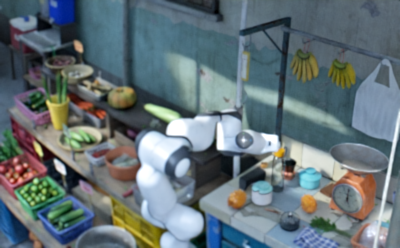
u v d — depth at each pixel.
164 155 1.533
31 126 2.831
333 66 2.420
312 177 2.588
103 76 4.476
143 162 1.574
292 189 2.579
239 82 2.462
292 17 3.349
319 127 3.458
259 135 1.964
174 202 1.662
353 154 2.495
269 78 3.547
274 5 3.390
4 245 2.512
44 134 2.788
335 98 3.347
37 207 2.326
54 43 4.233
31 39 4.224
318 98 3.405
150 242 2.395
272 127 3.640
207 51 3.755
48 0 4.301
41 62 5.062
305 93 3.442
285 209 2.405
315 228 2.304
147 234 2.550
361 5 3.115
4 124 3.835
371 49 3.154
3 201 2.403
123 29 4.032
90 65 4.548
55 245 2.222
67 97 2.915
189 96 3.958
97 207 2.835
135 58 4.175
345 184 2.379
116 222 2.527
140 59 4.145
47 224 2.231
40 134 2.775
